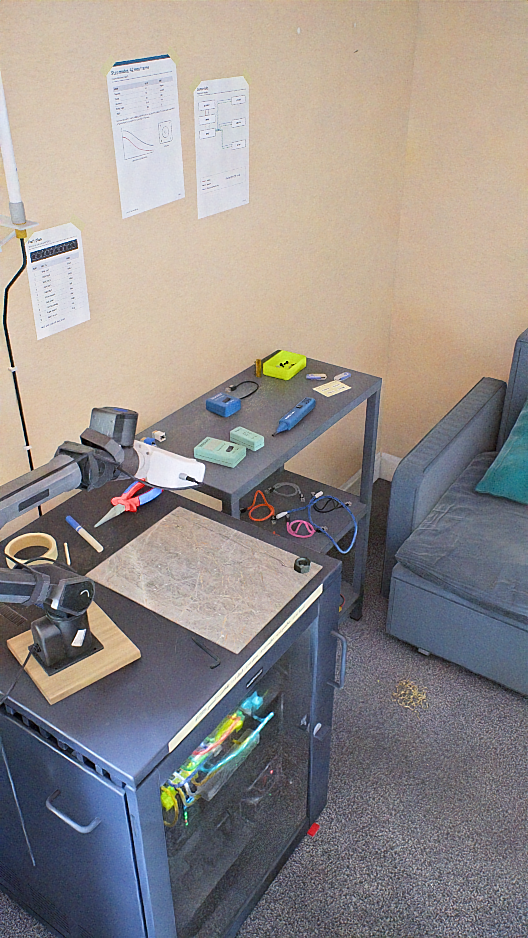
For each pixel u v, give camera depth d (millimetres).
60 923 1621
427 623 2352
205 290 2017
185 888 1608
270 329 2331
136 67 1605
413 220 2794
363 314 2812
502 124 2485
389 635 2580
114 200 1667
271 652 1388
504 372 2853
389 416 3227
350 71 2264
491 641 2241
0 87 1249
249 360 2288
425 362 3020
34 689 1264
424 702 2344
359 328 2820
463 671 2448
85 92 1520
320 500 2406
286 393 2106
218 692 1263
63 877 1484
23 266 1409
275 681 1691
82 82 1508
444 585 2250
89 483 1200
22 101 1413
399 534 2452
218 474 1769
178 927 1568
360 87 2335
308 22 2032
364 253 2677
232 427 1950
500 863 1922
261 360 2284
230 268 2077
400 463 2392
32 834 1476
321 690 1659
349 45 2220
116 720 1212
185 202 1853
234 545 1574
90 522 1646
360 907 1833
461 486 2566
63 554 1556
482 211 2641
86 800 1255
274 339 2366
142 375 1915
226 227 2010
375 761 2170
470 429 2599
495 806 2053
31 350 1604
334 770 2146
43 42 1412
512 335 2774
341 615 2495
